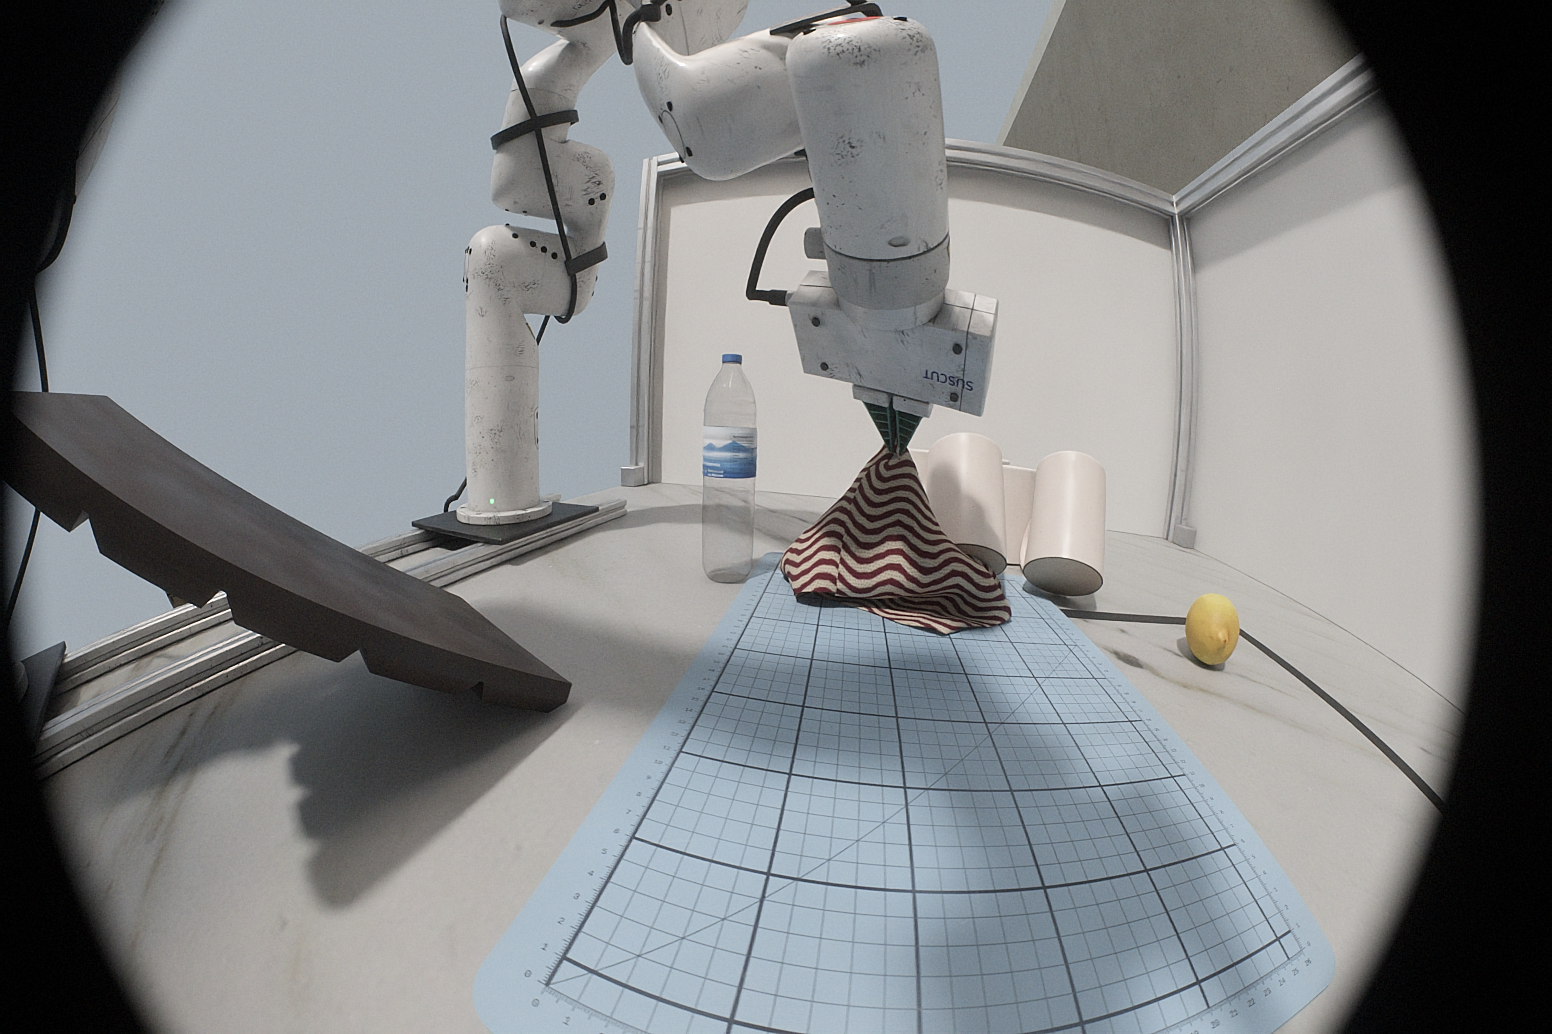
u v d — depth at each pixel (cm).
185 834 5.2
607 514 61.1
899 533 33.2
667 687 23.8
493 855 11.9
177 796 6.0
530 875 11.5
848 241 20.1
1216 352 49.0
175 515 5.7
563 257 45.4
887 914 10.8
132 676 8.5
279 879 6.9
